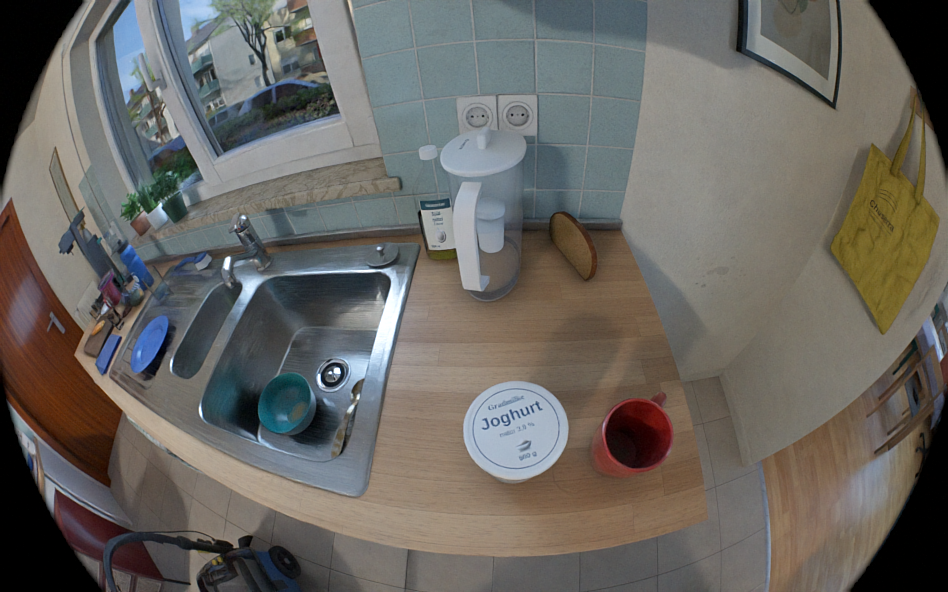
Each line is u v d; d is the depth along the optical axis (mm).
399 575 768
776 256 648
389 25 368
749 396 947
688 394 1183
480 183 351
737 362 1078
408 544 264
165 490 806
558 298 513
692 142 473
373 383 422
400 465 338
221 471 304
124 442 917
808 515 472
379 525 280
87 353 445
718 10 255
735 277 731
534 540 261
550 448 238
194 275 681
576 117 480
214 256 730
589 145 517
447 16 360
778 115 362
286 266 638
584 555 782
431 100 473
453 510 295
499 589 722
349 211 653
